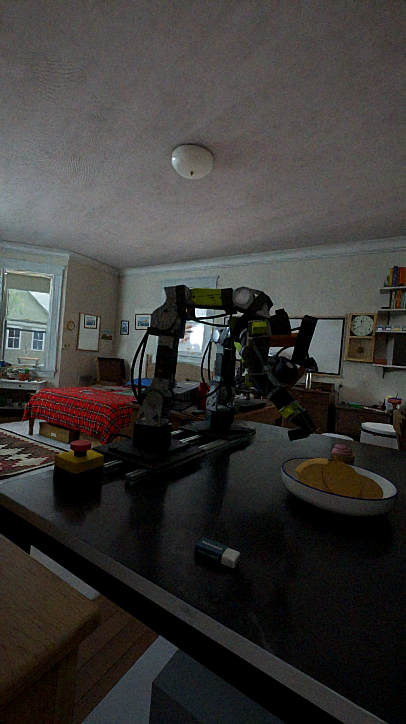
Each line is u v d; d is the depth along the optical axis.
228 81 1.731
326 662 0.284
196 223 3.591
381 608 0.355
